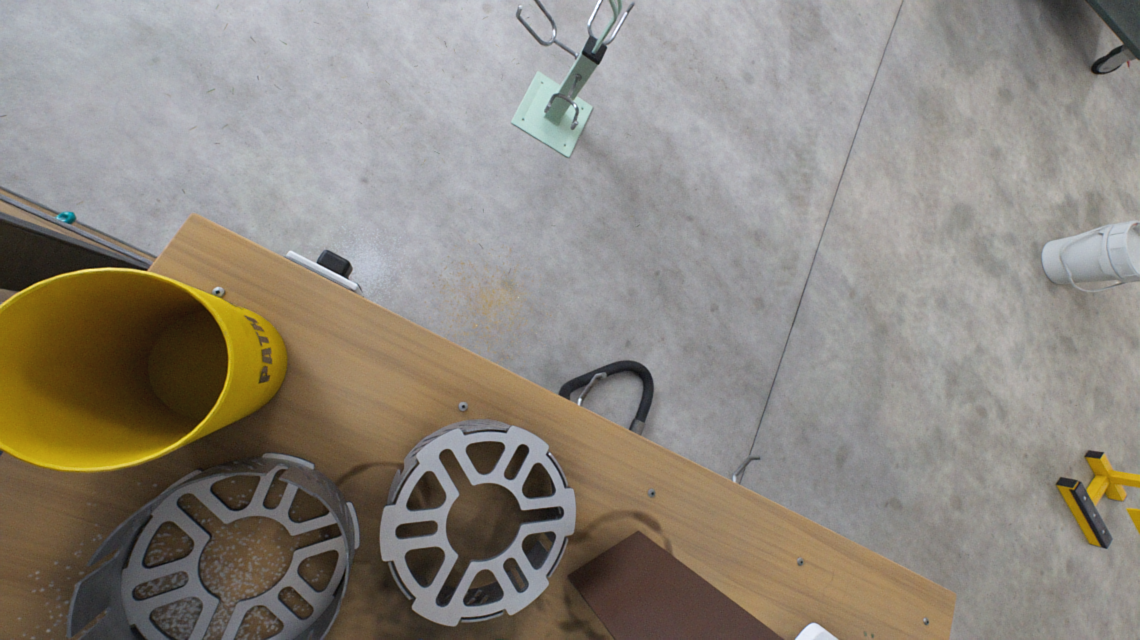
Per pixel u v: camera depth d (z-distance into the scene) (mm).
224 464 274
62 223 527
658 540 377
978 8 2125
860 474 1609
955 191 1948
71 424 200
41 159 943
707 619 261
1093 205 2283
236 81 1073
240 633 277
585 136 1373
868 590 447
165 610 267
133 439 216
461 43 1270
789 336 1566
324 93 1136
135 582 261
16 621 247
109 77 994
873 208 1770
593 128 1385
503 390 346
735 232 1529
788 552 420
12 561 248
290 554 289
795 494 1504
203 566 274
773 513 418
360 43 1178
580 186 1350
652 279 1401
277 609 282
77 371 217
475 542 328
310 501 296
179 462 275
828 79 1757
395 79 1198
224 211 1038
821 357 1603
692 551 386
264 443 291
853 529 1572
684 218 1464
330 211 1113
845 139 1756
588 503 359
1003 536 1821
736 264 1517
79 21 988
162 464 273
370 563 304
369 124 1165
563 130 1344
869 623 443
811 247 1640
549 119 1329
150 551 267
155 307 245
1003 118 2111
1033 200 2126
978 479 1810
